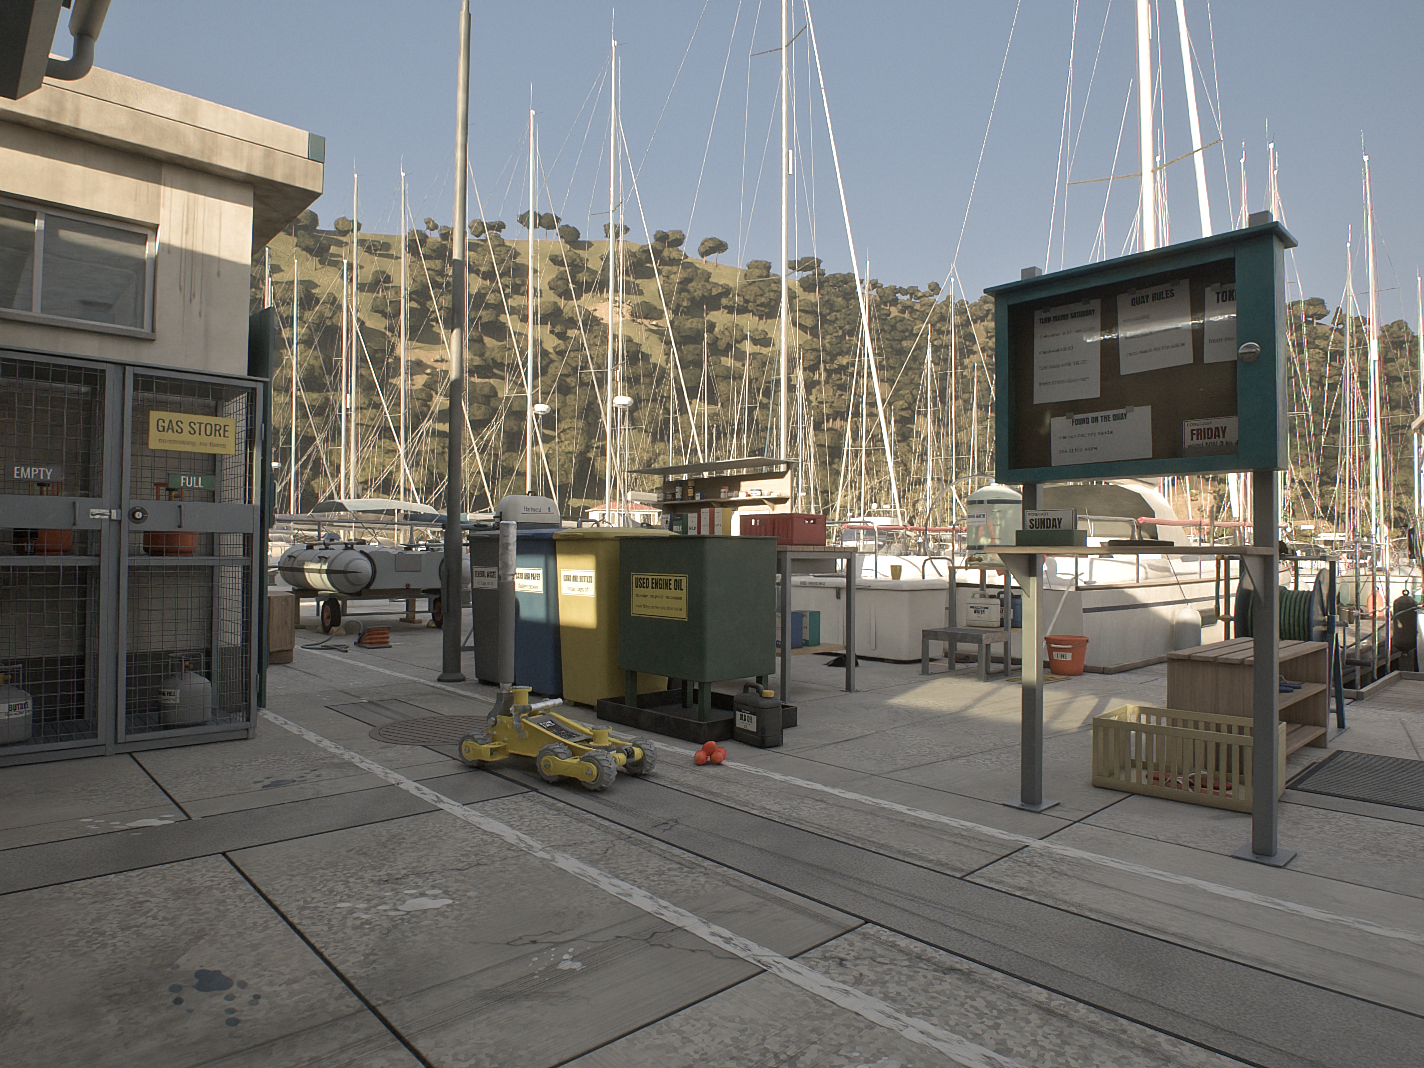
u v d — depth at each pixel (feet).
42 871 6.647
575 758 9.719
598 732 9.707
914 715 13.898
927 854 7.399
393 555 26.406
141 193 12.647
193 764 10.160
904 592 20.346
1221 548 6.854
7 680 11.499
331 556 25.638
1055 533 8.119
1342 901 6.300
